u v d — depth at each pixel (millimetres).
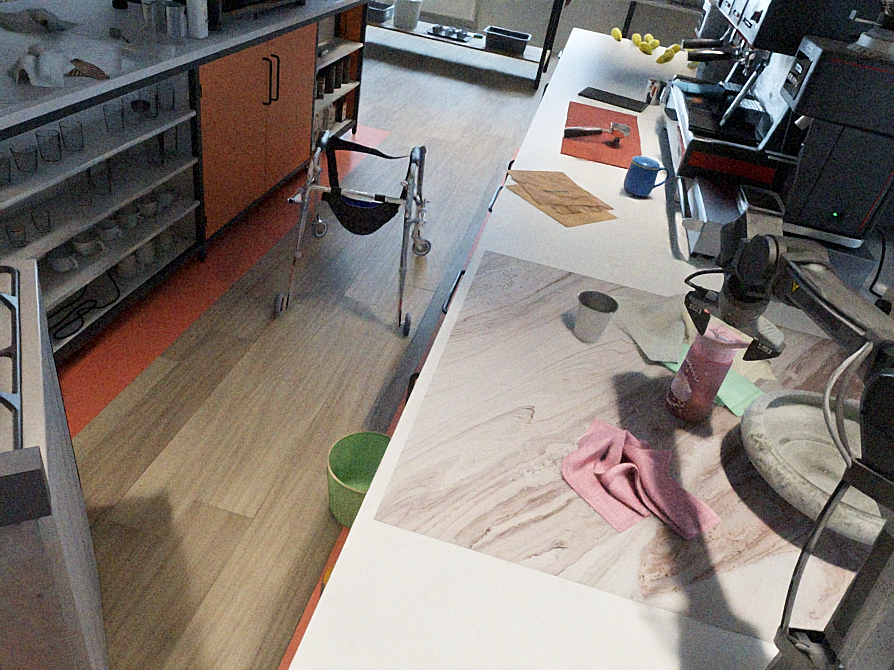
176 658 1557
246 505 1940
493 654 736
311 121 3765
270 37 3010
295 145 3630
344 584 777
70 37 2342
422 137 4783
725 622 817
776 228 822
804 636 597
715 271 850
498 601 791
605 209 1837
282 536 1874
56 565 884
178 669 1537
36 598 871
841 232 1590
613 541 892
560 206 1803
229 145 2910
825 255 746
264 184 3374
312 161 2553
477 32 8126
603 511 931
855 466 542
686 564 880
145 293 2574
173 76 2535
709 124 1986
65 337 2255
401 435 993
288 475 2056
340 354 2587
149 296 2696
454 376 1127
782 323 1468
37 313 1067
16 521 767
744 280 783
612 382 1185
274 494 1988
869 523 859
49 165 2006
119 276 2597
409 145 4606
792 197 1573
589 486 963
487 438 1016
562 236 1654
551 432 1050
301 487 2026
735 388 1205
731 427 1134
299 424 2242
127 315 2573
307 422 2256
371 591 775
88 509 1845
